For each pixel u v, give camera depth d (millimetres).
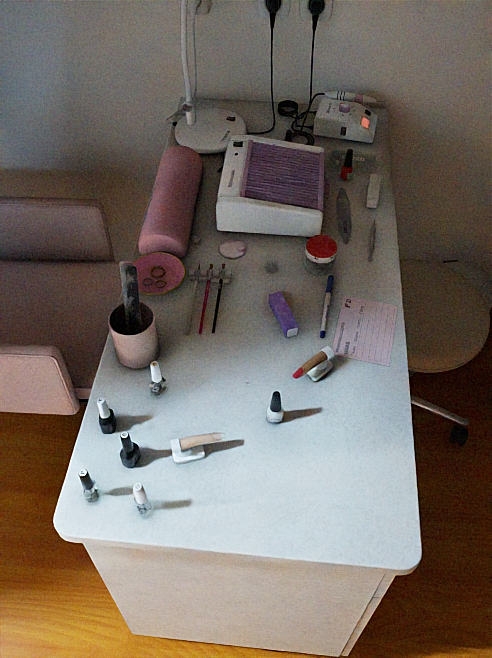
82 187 1988
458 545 1680
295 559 905
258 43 1570
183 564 1031
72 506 952
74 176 1957
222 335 1163
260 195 1288
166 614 1287
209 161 1497
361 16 1493
